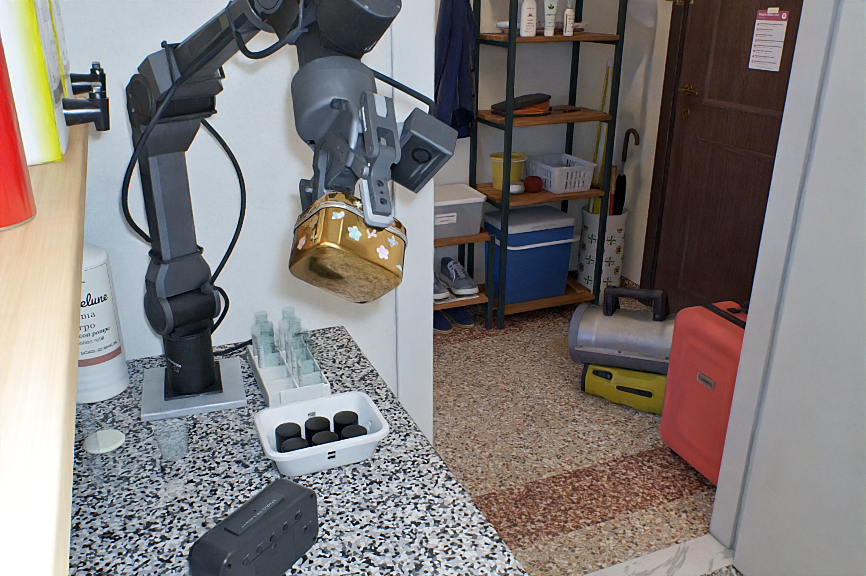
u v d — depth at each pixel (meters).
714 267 3.212
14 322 0.320
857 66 1.458
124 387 1.061
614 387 2.741
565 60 3.456
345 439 0.873
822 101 1.601
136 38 1.015
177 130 0.911
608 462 2.445
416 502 0.836
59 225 0.452
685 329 2.289
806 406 1.691
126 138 1.054
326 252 0.545
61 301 0.342
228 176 1.128
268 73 1.099
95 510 0.821
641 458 2.466
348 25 0.615
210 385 1.048
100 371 1.021
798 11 2.645
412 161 0.668
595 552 2.051
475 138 3.378
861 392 1.554
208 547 0.663
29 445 0.233
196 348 1.014
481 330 3.396
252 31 0.741
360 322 1.305
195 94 0.858
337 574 0.732
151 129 0.816
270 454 0.845
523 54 3.362
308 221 0.567
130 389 1.070
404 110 1.189
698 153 3.200
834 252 1.566
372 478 0.877
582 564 2.007
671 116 3.320
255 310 1.221
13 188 0.440
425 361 1.375
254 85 1.097
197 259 0.993
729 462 2.007
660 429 2.479
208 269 1.011
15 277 0.370
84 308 0.982
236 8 0.717
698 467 2.316
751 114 2.907
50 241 0.423
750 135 2.926
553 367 3.063
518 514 2.199
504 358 3.136
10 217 0.440
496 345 3.252
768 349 1.830
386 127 0.574
